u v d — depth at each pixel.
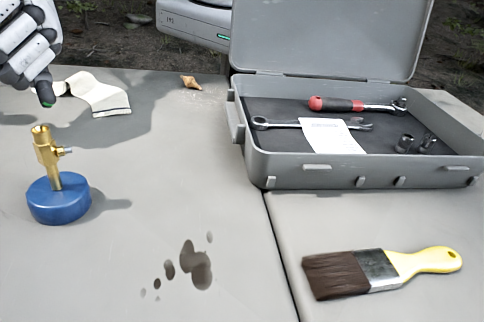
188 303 0.274
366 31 0.575
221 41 0.673
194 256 0.312
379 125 0.537
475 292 0.320
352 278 0.299
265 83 0.564
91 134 0.460
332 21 0.557
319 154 0.373
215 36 0.675
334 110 0.548
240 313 0.273
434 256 0.334
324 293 0.283
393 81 0.611
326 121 0.505
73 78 0.538
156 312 0.264
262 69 0.565
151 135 0.477
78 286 0.273
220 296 0.283
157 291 0.279
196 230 0.341
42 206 0.306
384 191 0.438
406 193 0.441
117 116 0.509
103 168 0.403
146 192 0.378
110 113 0.506
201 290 0.285
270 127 0.483
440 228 0.391
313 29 0.557
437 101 0.750
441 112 0.538
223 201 0.382
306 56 0.573
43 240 0.306
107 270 0.289
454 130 0.510
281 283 0.302
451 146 0.512
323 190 0.423
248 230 0.350
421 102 0.583
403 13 0.574
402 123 0.556
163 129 0.495
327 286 0.290
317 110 0.543
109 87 0.583
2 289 0.262
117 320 0.255
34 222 0.322
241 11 0.525
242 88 0.562
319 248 0.342
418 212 0.411
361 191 0.432
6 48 0.350
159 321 0.258
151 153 0.441
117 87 0.587
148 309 0.265
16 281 0.269
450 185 0.456
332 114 0.548
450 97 0.786
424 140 0.468
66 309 0.256
